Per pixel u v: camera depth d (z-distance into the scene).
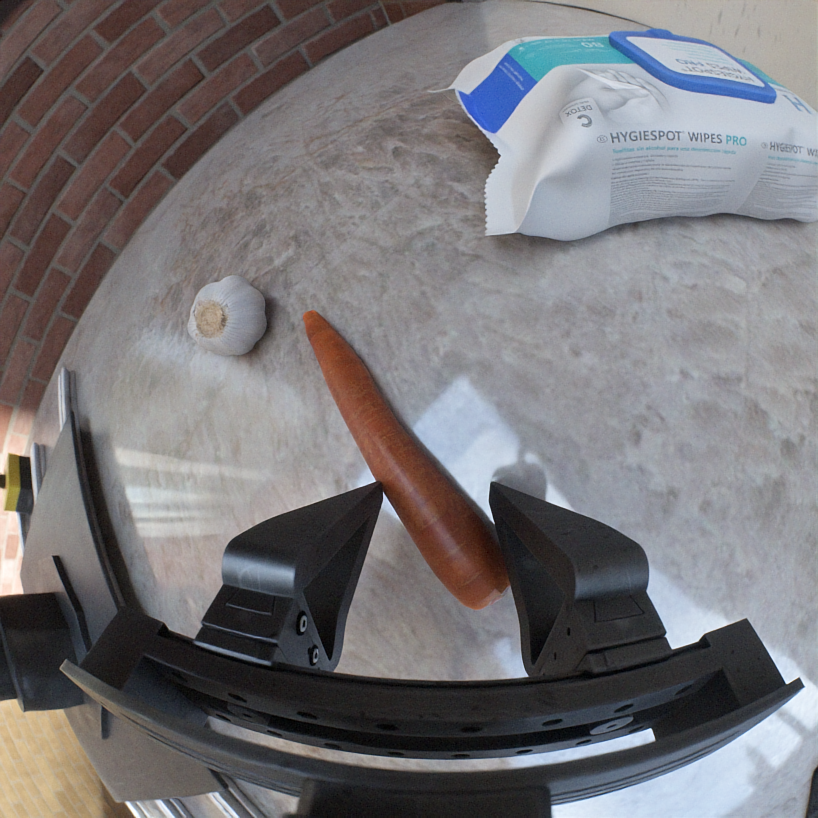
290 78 0.565
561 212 0.132
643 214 0.134
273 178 0.258
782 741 0.054
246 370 0.205
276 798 0.129
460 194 0.188
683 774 0.074
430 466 0.139
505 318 0.162
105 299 0.332
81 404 0.292
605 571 0.062
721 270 0.130
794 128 0.062
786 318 0.113
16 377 0.528
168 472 0.210
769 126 0.067
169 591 0.189
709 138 0.084
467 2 0.300
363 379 0.157
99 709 0.151
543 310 0.157
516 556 0.107
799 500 0.095
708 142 0.086
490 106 0.141
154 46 0.307
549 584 0.097
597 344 0.145
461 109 0.212
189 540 0.191
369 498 0.124
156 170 0.534
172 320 0.251
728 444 0.116
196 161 0.590
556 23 0.226
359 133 0.239
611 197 0.124
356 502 0.110
